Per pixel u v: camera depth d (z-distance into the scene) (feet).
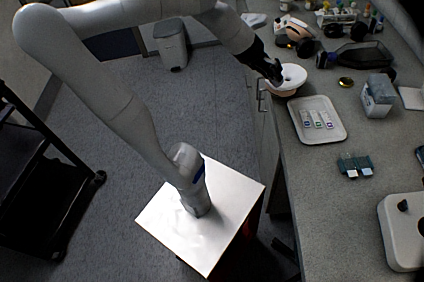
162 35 7.044
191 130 6.458
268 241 4.479
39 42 1.201
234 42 1.766
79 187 5.493
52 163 6.144
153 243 5.001
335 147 2.107
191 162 1.910
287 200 3.869
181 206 2.824
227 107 6.604
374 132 2.082
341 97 2.390
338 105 2.346
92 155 6.829
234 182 2.831
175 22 7.219
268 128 3.406
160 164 1.786
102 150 6.842
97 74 1.392
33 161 4.169
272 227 4.603
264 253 4.379
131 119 1.556
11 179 3.984
